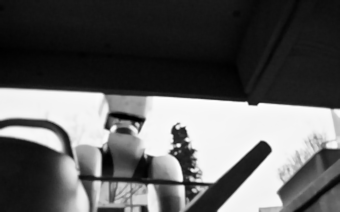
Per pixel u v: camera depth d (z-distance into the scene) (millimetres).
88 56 652
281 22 533
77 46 641
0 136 225
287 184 1566
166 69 695
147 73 669
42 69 590
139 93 635
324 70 665
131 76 649
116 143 794
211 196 276
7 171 199
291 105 760
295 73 661
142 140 852
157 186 748
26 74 569
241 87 728
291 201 1445
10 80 547
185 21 640
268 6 573
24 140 234
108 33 630
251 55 653
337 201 1148
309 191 1303
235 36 698
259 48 612
